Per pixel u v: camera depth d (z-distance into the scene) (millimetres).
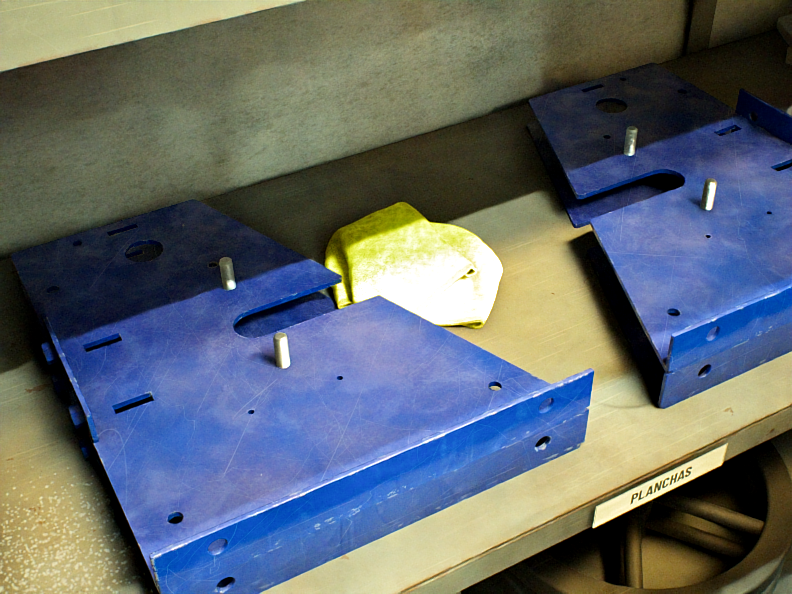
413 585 615
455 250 838
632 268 786
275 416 672
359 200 924
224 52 874
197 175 929
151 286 782
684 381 714
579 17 1046
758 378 744
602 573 1117
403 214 844
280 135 949
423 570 622
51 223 885
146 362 715
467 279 825
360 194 931
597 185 877
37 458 694
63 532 647
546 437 698
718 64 1113
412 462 614
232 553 579
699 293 761
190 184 931
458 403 677
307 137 965
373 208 914
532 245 870
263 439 656
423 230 832
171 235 834
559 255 859
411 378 697
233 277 772
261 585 608
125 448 653
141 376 704
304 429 662
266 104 923
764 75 1093
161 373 706
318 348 723
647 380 739
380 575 620
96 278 791
